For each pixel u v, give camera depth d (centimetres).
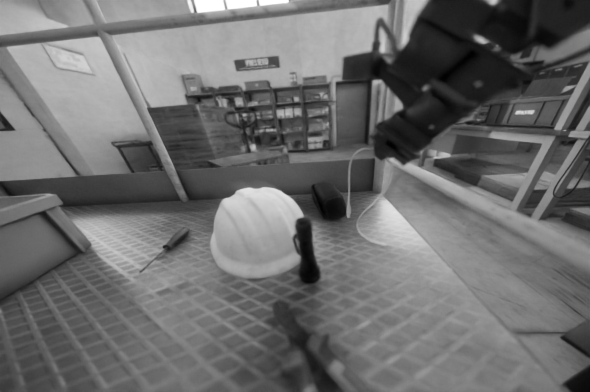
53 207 37.8
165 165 59.6
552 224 113.5
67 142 241.6
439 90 18.2
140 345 23.1
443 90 17.9
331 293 28.0
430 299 26.1
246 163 101.3
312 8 40.8
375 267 32.2
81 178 65.9
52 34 44.1
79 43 256.6
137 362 21.4
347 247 37.6
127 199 69.7
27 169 218.1
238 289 29.9
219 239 33.6
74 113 245.4
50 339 24.6
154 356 21.9
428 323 23.1
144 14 436.7
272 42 455.1
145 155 343.4
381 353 20.6
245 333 23.6
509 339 21.0
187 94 474.0
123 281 33.3
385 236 40.0
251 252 30.9
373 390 17.9
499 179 156.2
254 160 104.0
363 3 40.2
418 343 21.2
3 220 31.4
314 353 19.6
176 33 452.0
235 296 28.7
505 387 17.4
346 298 27.1
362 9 421.6
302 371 18.2
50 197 37.4
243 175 63.5
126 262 38.1
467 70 16.8
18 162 211.9
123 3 428.3
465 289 27.1
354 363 19.9
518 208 132.4
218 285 30.9
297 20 434.0
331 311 25.4
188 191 67.2
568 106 100.7
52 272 36.8
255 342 22.5
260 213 31.9
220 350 22.0
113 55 45.8
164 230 49.1
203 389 18.8
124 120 310.0
